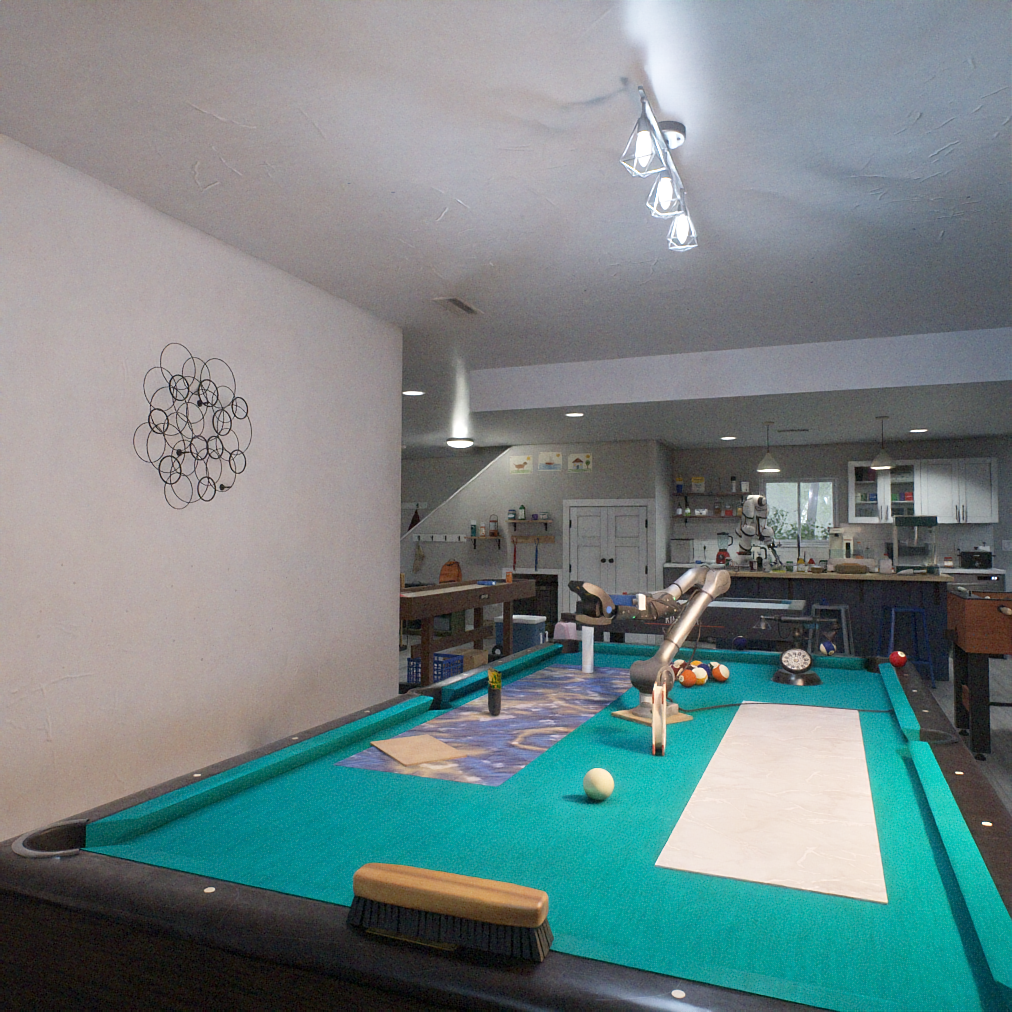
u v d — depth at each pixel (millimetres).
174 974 963
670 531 9928
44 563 2313
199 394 2808
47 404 2328
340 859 1194
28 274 2277
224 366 3011
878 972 892
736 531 7731
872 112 2074
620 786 1550
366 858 1198
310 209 2714
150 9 1683
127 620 2583
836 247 3041
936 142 2229
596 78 1927
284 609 3325
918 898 1076
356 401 3849
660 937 967
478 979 814
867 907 1049
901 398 6328
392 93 1998
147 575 2661
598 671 2860
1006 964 835
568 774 1626
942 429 8121
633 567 9169
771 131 2174
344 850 1228
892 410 6927
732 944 952
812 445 9478
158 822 1316
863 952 935
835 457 9376
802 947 946
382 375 4076
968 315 3959
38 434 2300
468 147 2274
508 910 847
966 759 1616
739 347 4656
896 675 2590
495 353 4845
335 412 3684
